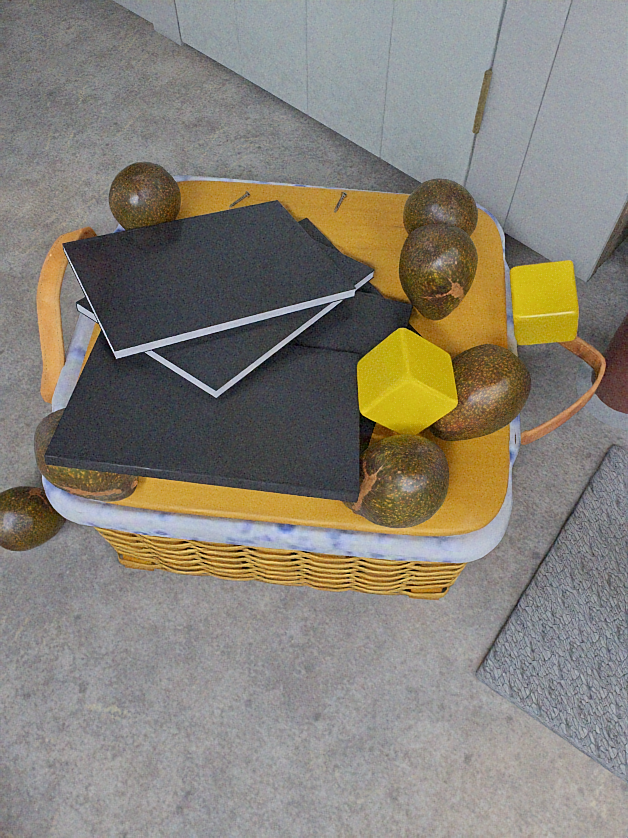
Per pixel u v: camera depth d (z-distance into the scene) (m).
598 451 0.906
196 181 0.816
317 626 0.802
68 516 0.635
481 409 0.601
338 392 0.612
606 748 0.721
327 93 1.131
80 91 1.257
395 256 0.759
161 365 0.608
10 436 0.920
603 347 0.984
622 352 0.850
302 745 0.742
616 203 0.900
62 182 1.145
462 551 0.611
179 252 0.693
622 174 0.866
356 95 1.090
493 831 0.701
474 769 0.729
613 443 0.912
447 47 0.916
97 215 1.109
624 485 0.863
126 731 0.748
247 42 1.181
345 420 0.587
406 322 0.683
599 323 1.004
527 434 0.672
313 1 1.020
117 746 0.741
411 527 0.612
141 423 0.554
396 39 0.964
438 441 0.652
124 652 0.788
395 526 0.572
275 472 0.535
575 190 0.930
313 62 1.106
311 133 1.198
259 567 0.774
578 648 0.770
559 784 0.721
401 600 0.815
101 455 0.525
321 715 0.756
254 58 1.197
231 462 0.536
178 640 0.795
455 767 0.730
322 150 1.177
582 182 0.914
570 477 0.889
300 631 0.799
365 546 0.617
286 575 0.768
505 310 0.726
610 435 0.917
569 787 0.720
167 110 1.229
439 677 0.774
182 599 0.817
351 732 0.748
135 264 0.674
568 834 0.699
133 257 0.681
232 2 1.140
